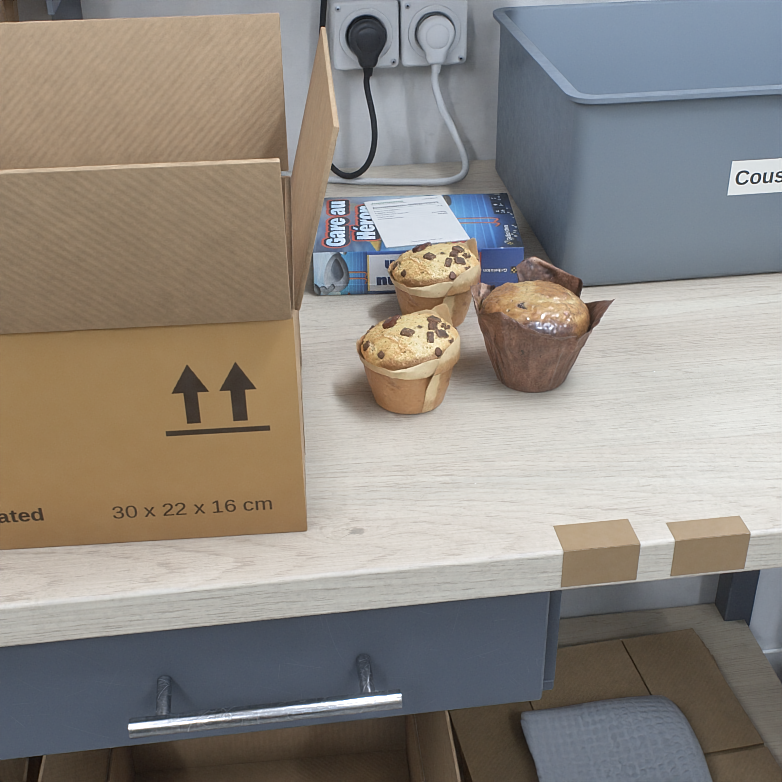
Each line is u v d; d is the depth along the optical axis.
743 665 1.547
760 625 1.725
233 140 0.814
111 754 1.266
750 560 0.719
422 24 1.149
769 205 0.981
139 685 0.738
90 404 0.655
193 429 0.670
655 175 0.953
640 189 0.958
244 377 0.654
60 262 0.587
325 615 0.728
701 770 1.355
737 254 1.002
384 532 0.714
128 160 0.814
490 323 0.816
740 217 0.984
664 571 0.714
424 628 0.745
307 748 1.411
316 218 0.614
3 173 0.542
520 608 0.747
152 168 0.547
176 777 1.396
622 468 0.768
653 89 1.225
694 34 1.200
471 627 0.750
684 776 1.348
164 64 0.790
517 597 0.742
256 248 0.590
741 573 1.577
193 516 0.702
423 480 0.760
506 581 0.701
